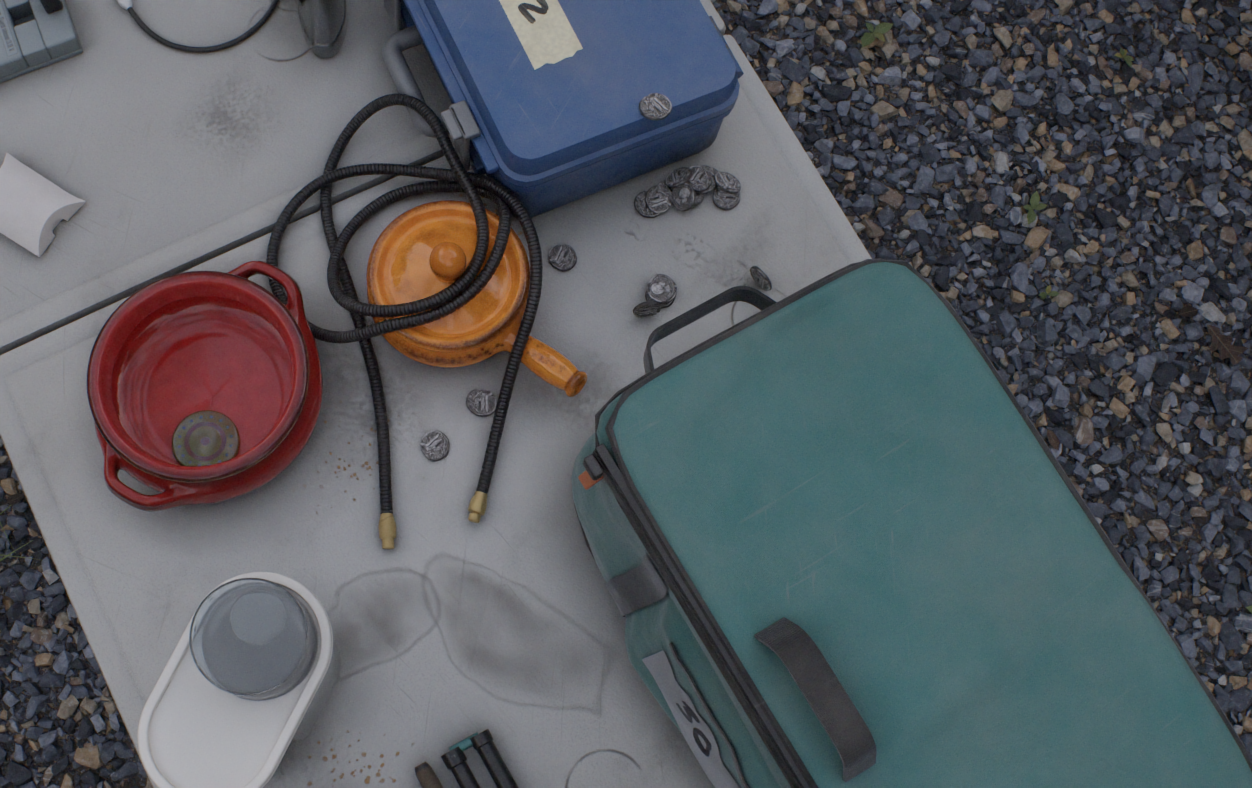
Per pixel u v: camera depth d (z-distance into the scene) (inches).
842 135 80.84
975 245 79.13
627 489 35.50
